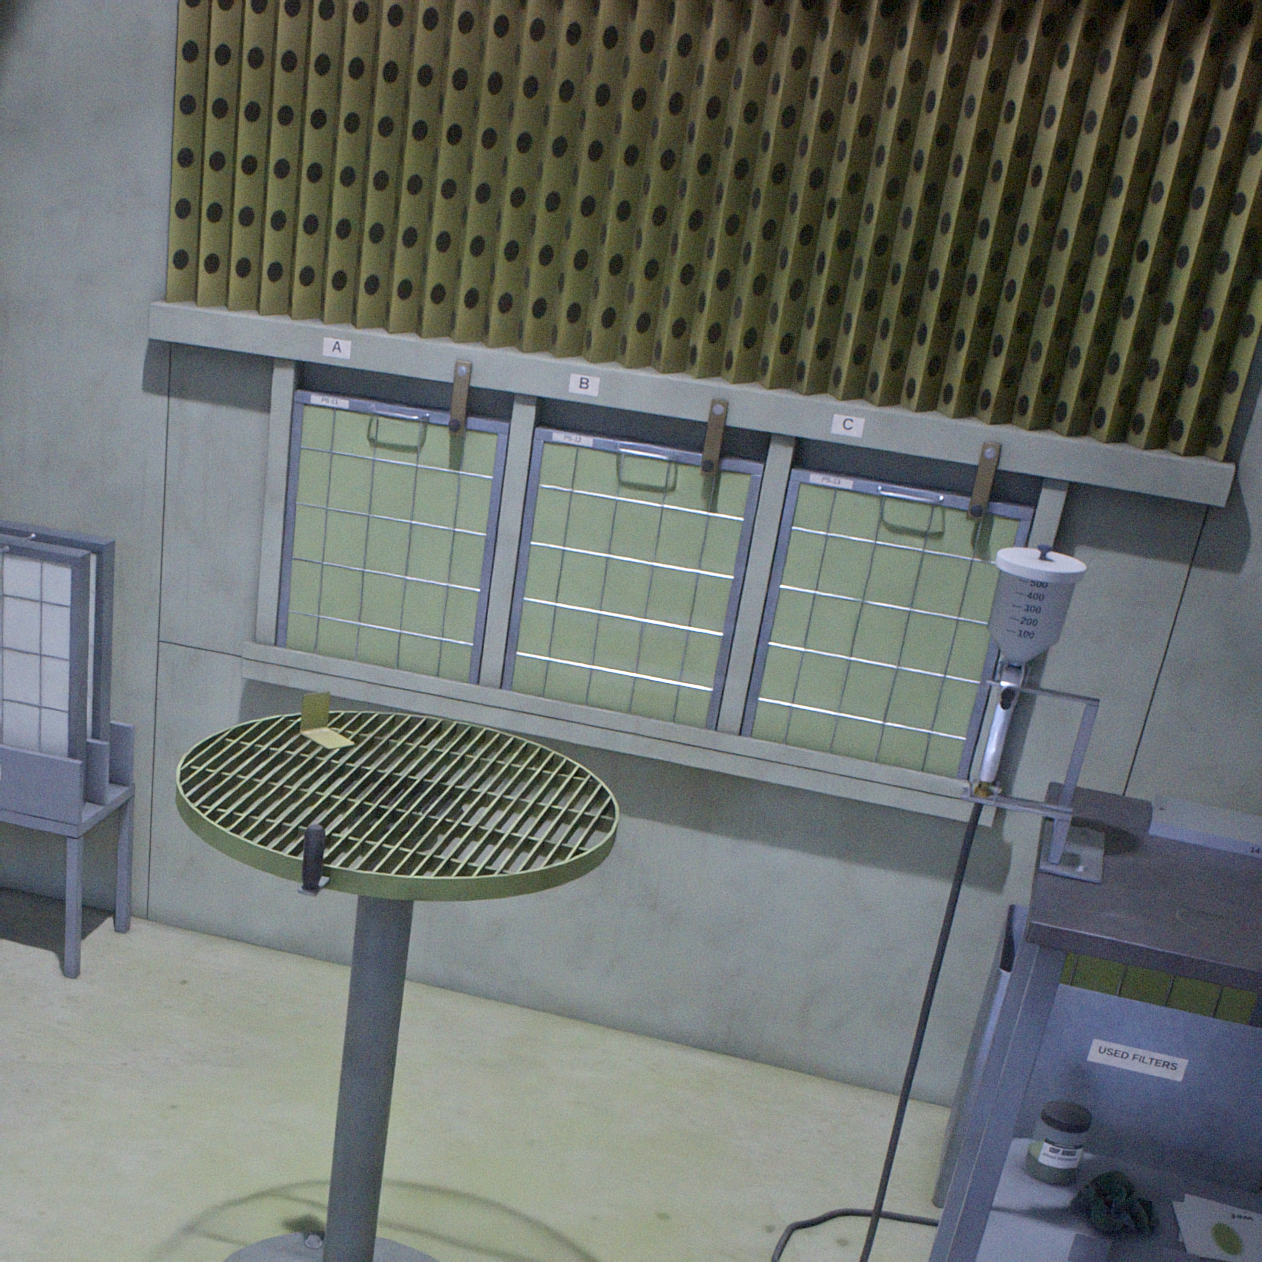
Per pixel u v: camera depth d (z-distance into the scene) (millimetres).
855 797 3518
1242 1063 3176
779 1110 3740
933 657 3374
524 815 2597
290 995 3986
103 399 3715
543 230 3289
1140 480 3115
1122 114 2953
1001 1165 2611
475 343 3435
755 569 3403
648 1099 3735
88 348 3678
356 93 3302
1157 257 2997
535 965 3962
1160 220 2962
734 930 3780
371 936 2713
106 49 3408
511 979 3995
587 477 3434
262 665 3795
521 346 3390
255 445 3656
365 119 3338
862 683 3437
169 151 3455
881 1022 3764
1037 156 3010
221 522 3751
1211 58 2856
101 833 4167
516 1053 3851
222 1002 3939
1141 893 2527
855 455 3306
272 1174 3419
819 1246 3356
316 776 2675
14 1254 3162
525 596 3572
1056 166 2991
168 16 3347
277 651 3769
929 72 3017
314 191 3401
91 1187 3342
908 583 3331
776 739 3536
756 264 3198
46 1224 3240
